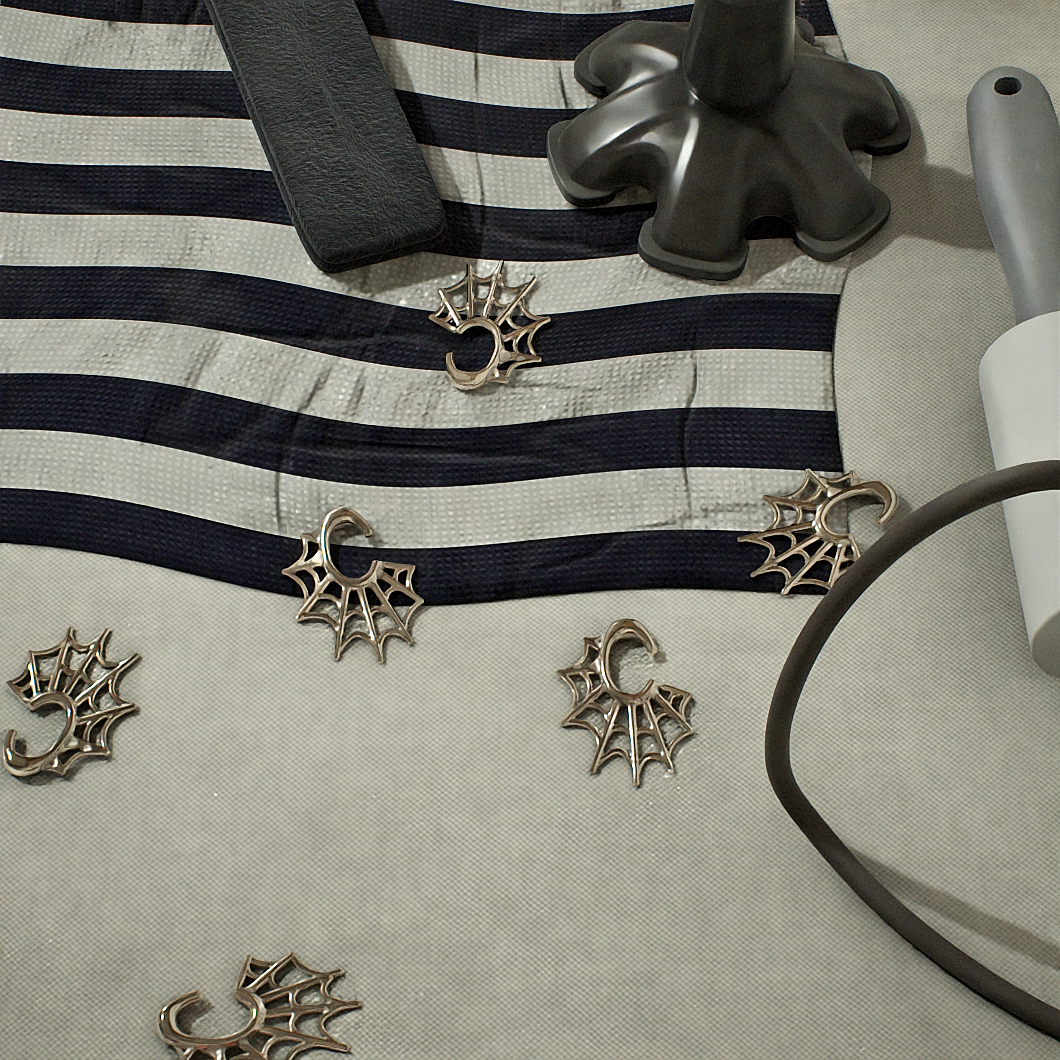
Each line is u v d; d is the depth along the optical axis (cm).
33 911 72.2
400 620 77.4
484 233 86.3
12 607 77.9
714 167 84.6
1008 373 78.0
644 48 87.6
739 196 84.6
